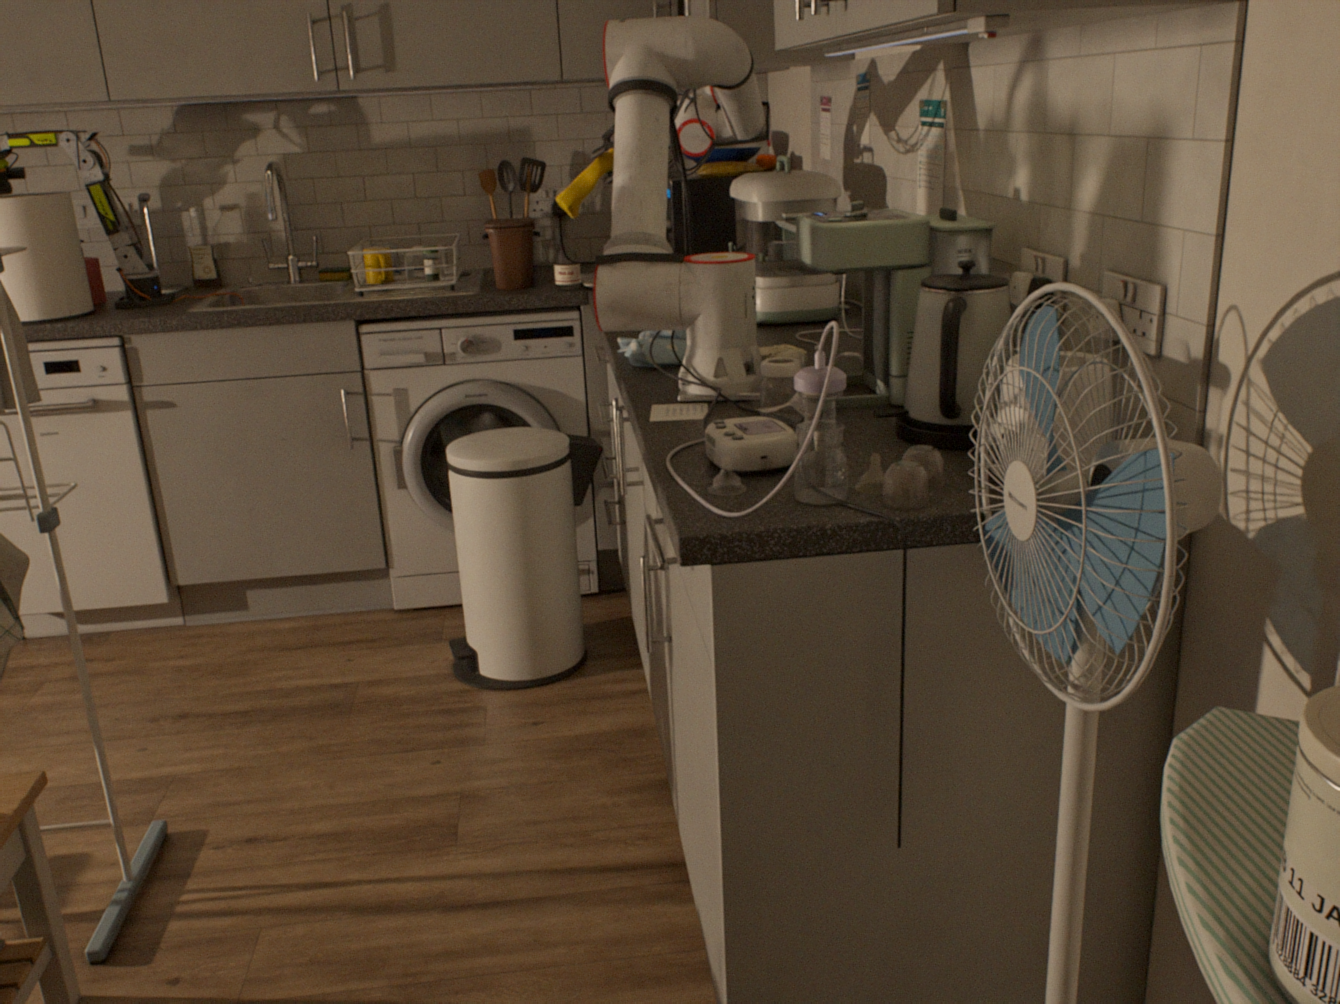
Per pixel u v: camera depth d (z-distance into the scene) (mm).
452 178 3612
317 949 2065
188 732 2825
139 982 2006
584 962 2003
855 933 1537
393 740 2744
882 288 1831
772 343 2366
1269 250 1221
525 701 2895
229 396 3175
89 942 2061
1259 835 815
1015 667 1440
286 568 3342
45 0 3052
